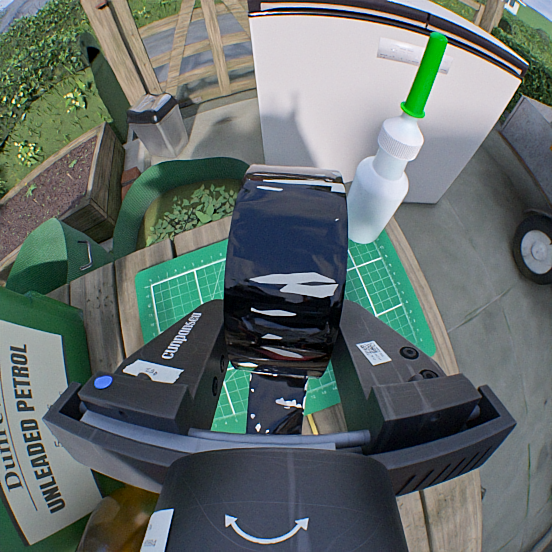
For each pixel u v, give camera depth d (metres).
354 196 0.188
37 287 0.802
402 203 1.125
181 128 1.228
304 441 0.057
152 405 0.054
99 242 1.145
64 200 0.973
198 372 0.077
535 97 0.826
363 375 0.074
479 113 0.529
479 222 1.071
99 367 0.212
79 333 0.210
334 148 0.805
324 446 0.051
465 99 0.497
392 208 0.175
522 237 0.871
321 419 0.189
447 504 0.137
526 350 0.809
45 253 0.794
